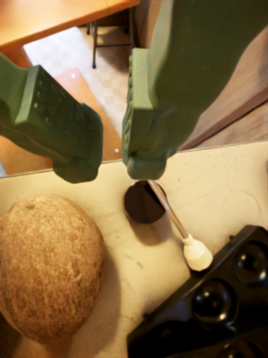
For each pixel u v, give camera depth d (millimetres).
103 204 246
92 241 167
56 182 243
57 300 140
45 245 140
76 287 147
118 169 256
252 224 268
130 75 53
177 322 232
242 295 233
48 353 189
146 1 889
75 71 1085
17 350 191
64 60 1101
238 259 254
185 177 266
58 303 140
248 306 232
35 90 55
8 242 138
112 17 1116
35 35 236
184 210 259
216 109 512
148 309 234
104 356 221
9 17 233
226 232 262
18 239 138
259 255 258
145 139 60
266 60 348
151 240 247
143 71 50
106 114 1083
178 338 230
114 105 1098
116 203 249
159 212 214
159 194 202
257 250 259
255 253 258
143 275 240
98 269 168
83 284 152
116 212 247
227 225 264
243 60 398
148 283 239
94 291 165
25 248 136
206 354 197
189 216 259
